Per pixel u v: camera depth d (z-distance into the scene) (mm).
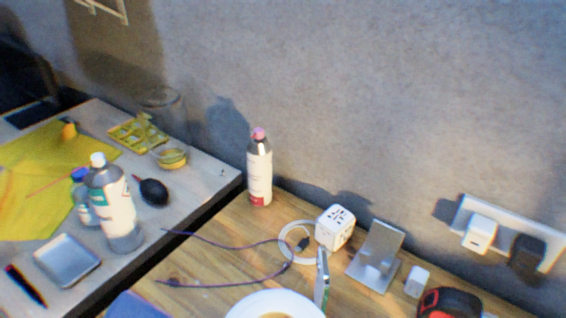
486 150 558
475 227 580
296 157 813
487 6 465
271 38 689
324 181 799
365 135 675
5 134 1246
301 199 852
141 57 968
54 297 655
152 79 990
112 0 918
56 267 702
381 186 713
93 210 748
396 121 623
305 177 828
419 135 611
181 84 925
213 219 797
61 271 695
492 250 639
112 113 1143
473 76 516
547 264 580
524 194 557
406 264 718
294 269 703
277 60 707
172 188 885
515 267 570
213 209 966
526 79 480
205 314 628
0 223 782
